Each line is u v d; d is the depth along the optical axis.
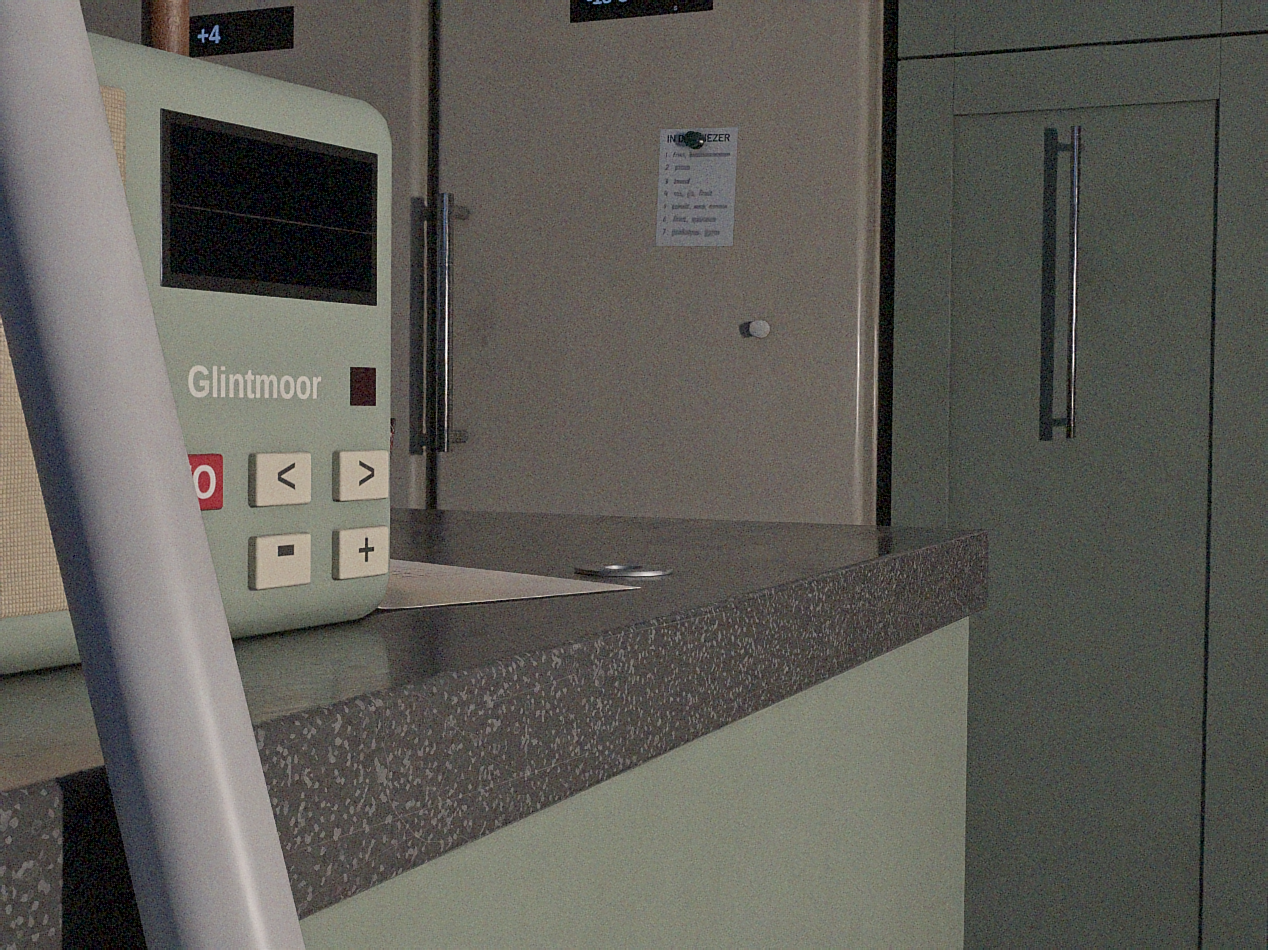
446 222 2.283
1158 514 2.028
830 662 0.629
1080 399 2.061
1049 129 2.067
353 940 0.353
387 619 0.474
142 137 0.384
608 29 2.245
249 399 0.416
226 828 0.264
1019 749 2.101
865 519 2.146
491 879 0.406
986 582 0.864
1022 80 2.070
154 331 0.278
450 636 0.440
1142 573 2.037
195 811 0.262
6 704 0.334
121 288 0.273
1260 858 1.985
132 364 0.271
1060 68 2.052
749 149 2.171
